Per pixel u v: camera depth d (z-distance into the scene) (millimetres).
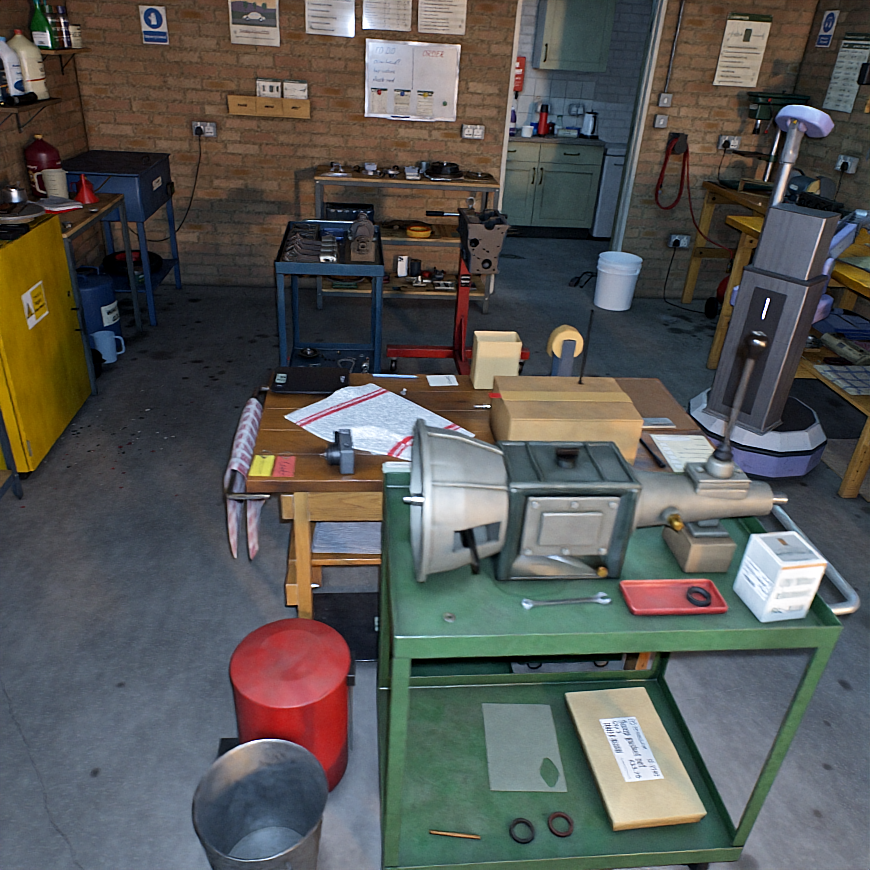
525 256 6379
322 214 4986
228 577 2467
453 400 2053
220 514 2779
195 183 4774
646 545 1471
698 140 4990
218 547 2604
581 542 1300
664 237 5304
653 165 5045
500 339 2147
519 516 1276
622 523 1304
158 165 4406
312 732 1644
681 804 1628
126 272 4376
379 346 3165
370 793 1800
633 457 1746
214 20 4382
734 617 1298
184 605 2337
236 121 4663
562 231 7027
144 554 2546
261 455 1727
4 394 2709
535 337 4645
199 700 2014
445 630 1227
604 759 1718
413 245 4719
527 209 6828
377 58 4549
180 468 3046
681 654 2278
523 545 1302
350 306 4953
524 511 1272
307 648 1705
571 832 1591
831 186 4111
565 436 1698
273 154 4781
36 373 2895
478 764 1731
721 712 2087
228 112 4634
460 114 4767
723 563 1396
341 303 4996
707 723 2049
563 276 5902
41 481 2901
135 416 3417
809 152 4712
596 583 1357
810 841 1758
